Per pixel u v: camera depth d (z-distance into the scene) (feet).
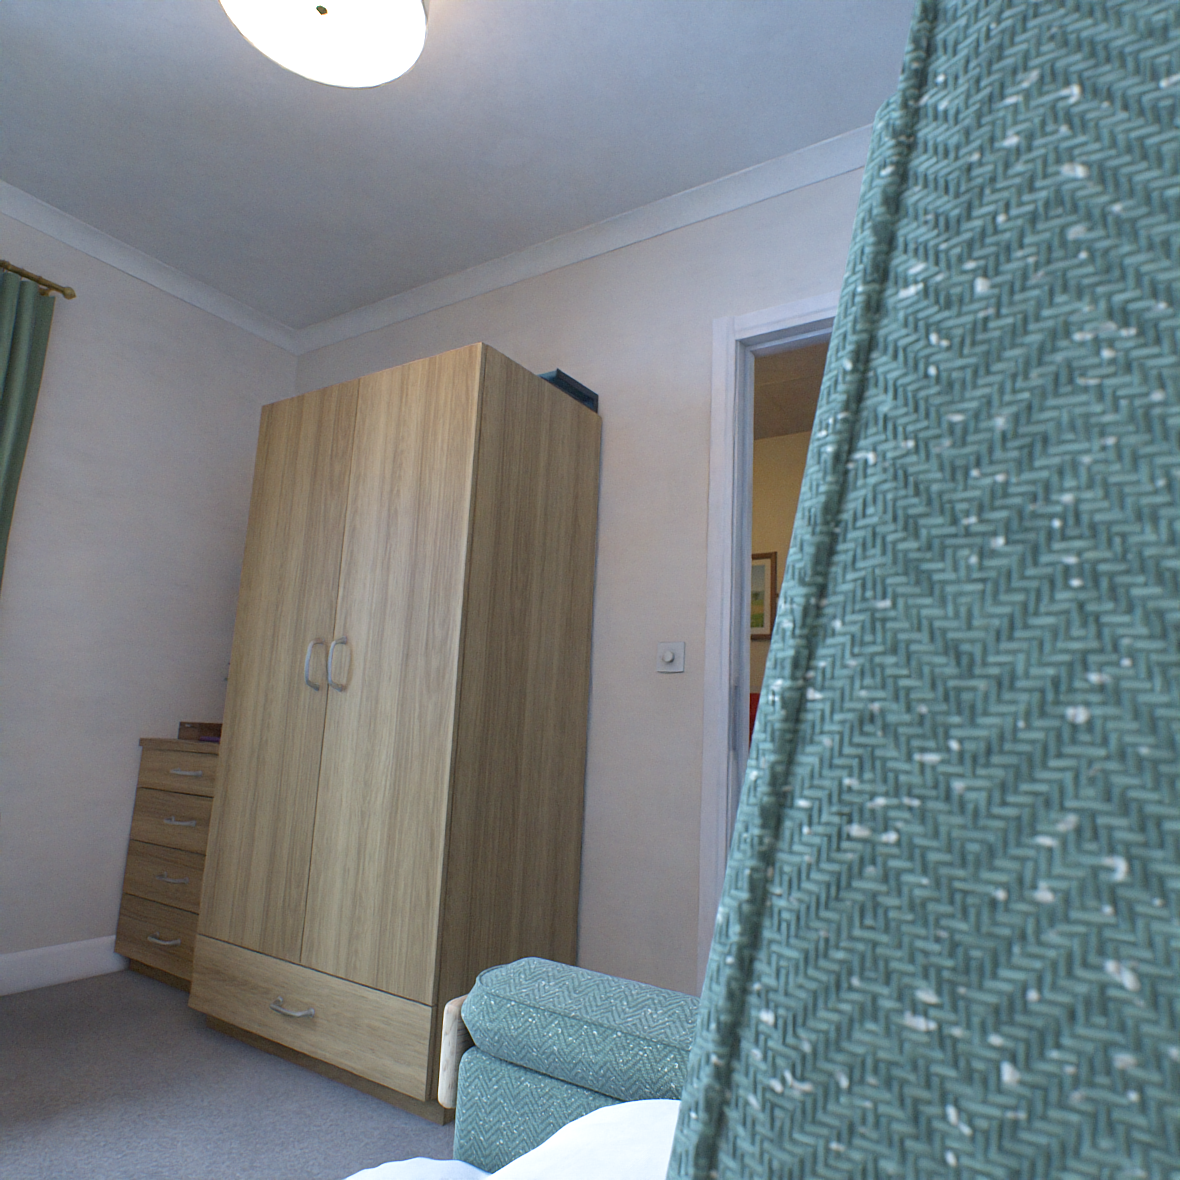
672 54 6.544
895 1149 0.426
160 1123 5.902
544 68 6.745
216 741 9.201
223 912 7.555
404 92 7.077
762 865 0.508
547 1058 2.653
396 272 9.922
